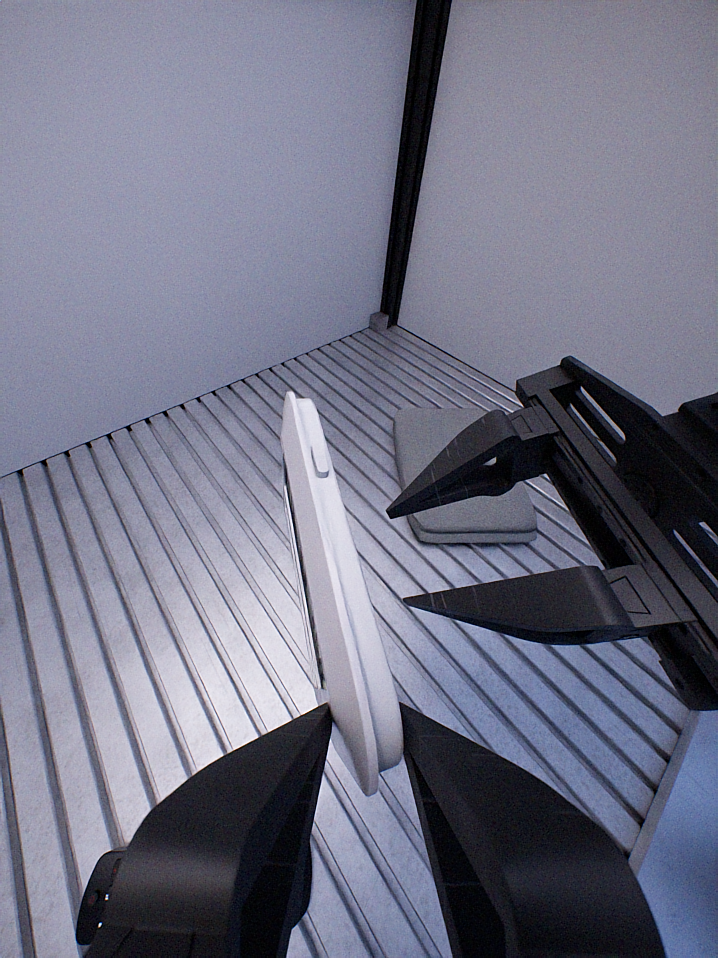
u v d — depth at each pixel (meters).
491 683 0.364
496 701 0.354
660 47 0.356
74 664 0.376
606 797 0.309
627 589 0.101
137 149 0.387
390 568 0.444
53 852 0.280
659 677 0.373
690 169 0.380
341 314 0.762
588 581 0.100
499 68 0.461
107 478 0.528
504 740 0.333
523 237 0.542
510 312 0.620
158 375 0.578
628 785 0.315
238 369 0.678
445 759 0.072
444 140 0.560
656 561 0.104
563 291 0.537
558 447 0.141
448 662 0.376
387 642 0.387
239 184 0.473
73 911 0.262
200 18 0.355
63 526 0.478
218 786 0.061
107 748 0.322
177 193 0.435
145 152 0.393
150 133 0.385
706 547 0.105
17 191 0.351
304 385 0.692
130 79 0.351
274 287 0.611
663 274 0.439
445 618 0.417
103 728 0.332
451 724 0.340
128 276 0.459
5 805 0.298
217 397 0.679
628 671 0.375
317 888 0.271
